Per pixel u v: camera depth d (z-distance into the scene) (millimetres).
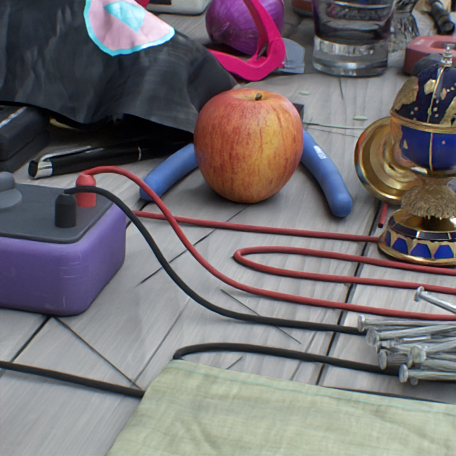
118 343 643
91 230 678
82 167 877
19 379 604
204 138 817
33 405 582
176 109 899
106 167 697
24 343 645
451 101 720
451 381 618
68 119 917
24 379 604
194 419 564
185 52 927
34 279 661
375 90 1114
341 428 560
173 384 586
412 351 597
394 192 842
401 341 627
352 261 757
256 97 822
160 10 1359
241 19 1184
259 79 1122
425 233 748
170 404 572
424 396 606
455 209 753
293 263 749
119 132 912
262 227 790
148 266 735
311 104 1064
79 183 698
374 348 650
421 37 1206
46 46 919
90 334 651
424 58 1095
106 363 623
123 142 946
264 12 1107
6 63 913
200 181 874
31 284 663
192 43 940
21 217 684
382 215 818
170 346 643
